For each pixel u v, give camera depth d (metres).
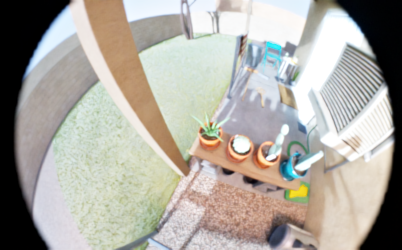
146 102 0.285
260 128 1.304
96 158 1.115
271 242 0.549
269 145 0.605
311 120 1.211
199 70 2.098
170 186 0.986
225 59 2.472
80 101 2.099
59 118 1.646
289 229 0.489
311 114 1.240
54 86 1.065
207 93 1.659
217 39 4.148
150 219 0.806
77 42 1.675
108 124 1.427
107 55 0.119
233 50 3.021
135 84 0.222
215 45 3.363
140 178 1.017
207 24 5.355
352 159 0.343
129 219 0.778
